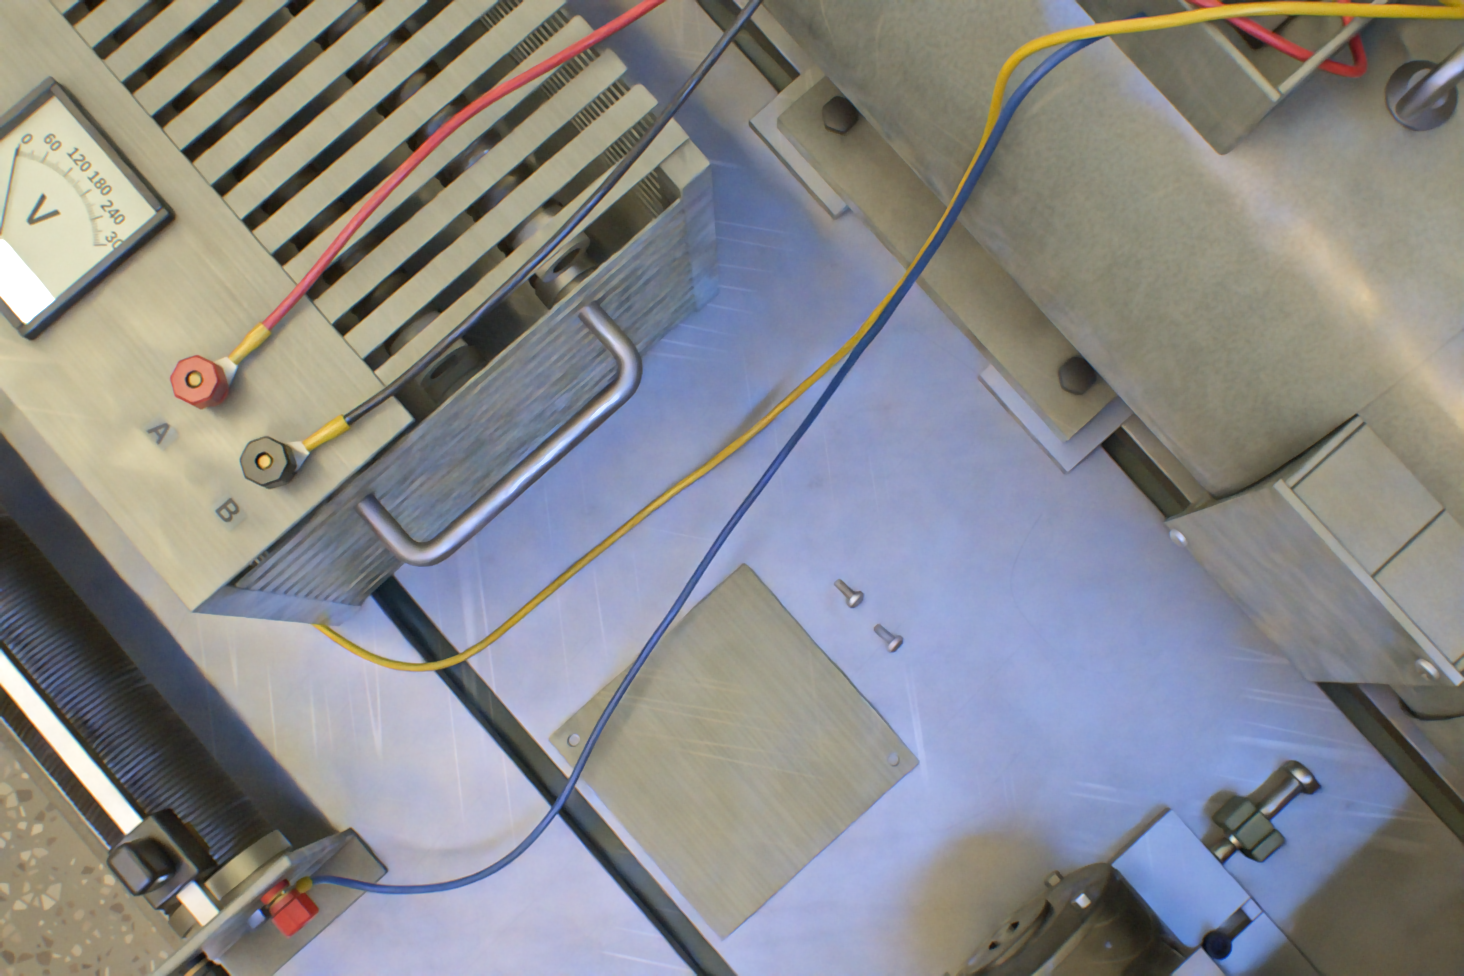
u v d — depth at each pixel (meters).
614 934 0.884
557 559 0.904
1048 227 0.729
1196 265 0.691
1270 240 0.673
